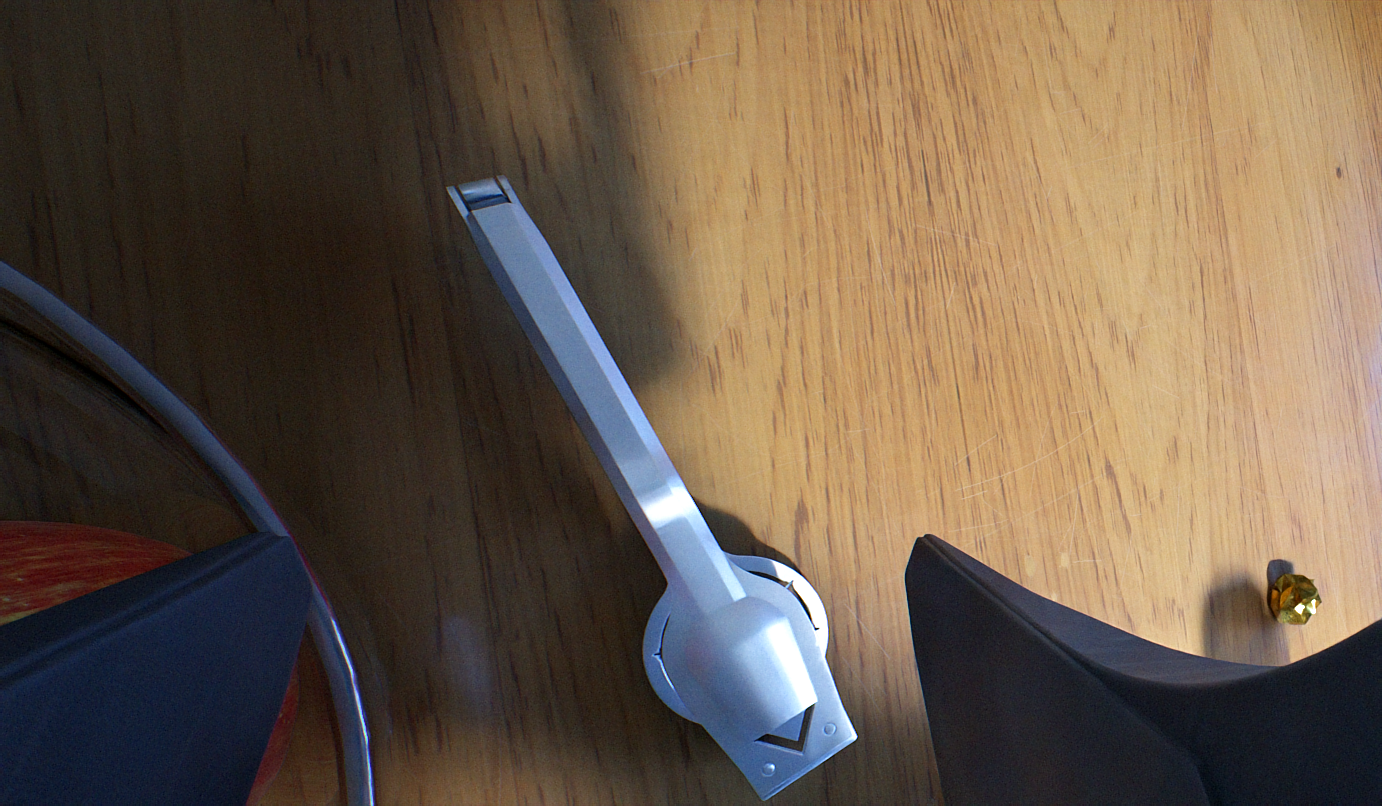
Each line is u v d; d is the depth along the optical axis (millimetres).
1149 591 344
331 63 214
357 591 209
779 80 276
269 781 171
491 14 234
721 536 256
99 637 63
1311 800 59
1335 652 57
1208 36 386
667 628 217
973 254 311
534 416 232
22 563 140
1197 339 369
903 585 287
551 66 241
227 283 200
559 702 230
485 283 228
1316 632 396
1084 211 340
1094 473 333
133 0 195
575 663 233
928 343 298
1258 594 377
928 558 129
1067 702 89
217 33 203
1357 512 418
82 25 191
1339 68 437
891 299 292
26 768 57
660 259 253
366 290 215
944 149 308
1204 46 384
